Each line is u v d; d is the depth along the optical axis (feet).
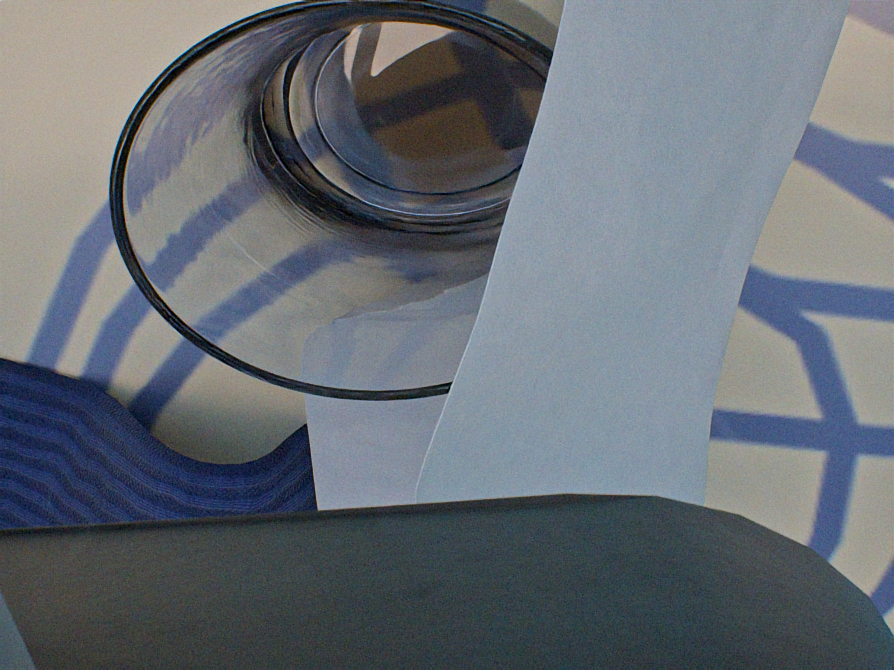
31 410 1.114
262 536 0.179
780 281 1.071
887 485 1.110
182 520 0.185
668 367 0.881
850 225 1.057
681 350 0.892
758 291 1.074
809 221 1.058
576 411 0.770
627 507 0.179
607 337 0.748
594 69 0.646
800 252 1.064
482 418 0.652
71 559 0.175
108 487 1.075
